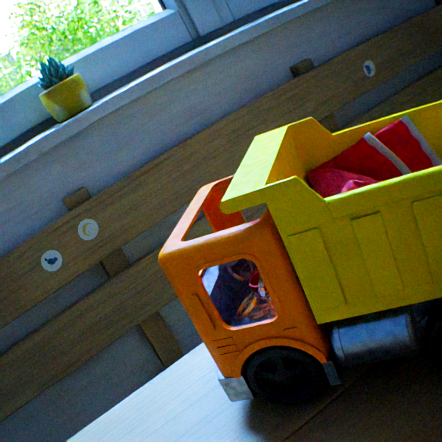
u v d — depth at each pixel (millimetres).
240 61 968
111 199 889
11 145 957
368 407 351
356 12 1041
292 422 376
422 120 346
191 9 987
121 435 460
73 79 849
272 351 363
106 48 958
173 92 933
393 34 1034
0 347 930
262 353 367
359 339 337
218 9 1022
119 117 907
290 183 289
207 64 943
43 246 863
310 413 374
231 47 924
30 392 920
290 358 373
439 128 345
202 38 1046
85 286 965
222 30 1057
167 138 953
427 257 285
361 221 286
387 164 363
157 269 957
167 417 451
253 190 299
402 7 1087
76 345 932
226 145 947
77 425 1032
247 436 386
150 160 952
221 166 954
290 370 372
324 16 1012
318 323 339
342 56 996
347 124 1050
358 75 1023
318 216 295
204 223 971
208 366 485
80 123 856
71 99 856
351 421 348
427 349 323
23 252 852
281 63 1003
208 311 361
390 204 276
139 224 921
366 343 336
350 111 1099
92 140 900
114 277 934
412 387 344
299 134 384
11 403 910
